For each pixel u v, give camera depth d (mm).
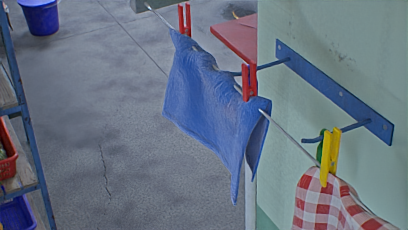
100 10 5133
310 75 1148
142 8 1095
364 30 977
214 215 3124
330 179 695
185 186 3312
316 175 710
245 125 825
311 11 1094
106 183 3360
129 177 3392
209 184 3316
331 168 701
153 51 4528
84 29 4865
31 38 4781
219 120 945
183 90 973
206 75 889
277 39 1222
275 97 1306
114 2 5249
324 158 686
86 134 3733
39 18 4692
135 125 3786
